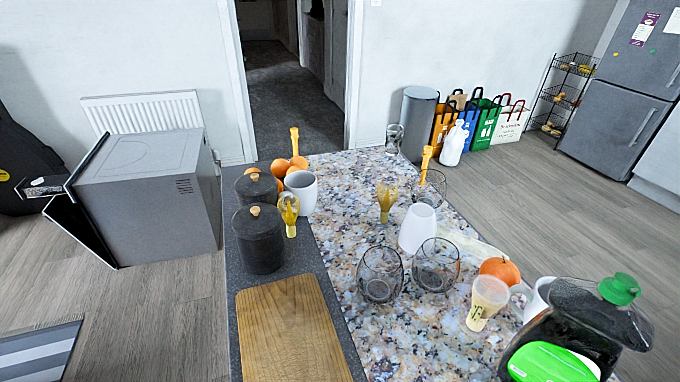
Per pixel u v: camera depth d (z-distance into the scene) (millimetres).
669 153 2288
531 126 3336
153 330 1516
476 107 2762
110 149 1759
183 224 1758
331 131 3351
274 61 5623
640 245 2070
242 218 624
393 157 1096
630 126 2455
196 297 1669
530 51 2922
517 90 3140
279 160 956
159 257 1846
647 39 2267
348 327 581
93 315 1571
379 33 2388
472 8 2509
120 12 1842
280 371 502
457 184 2596
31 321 1537
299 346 536
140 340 1475
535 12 2708
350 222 816
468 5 2484
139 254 1797
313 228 794
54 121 2045
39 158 1983
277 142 3117
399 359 536
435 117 2716
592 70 2679
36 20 1748
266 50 6295
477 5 2508
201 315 1586
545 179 2691
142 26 1911
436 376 515
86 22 1820
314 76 4946
